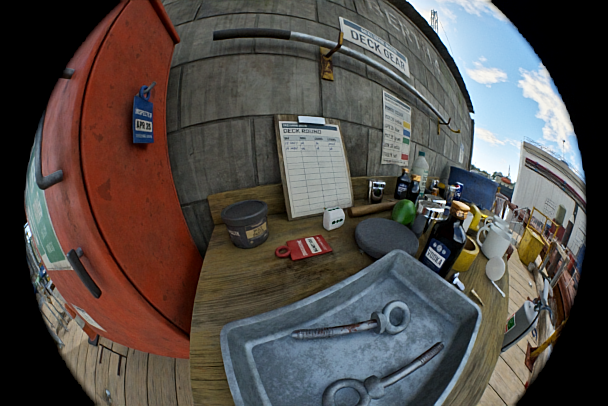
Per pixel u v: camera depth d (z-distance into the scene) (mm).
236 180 386
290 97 335
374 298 162
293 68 288
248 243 267
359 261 237
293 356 101
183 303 184
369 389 51
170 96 186
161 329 108
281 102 334
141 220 126
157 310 110
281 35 178
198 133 282
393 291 166
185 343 141
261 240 284
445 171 970
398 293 161
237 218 236
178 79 170
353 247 274
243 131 334
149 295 103
